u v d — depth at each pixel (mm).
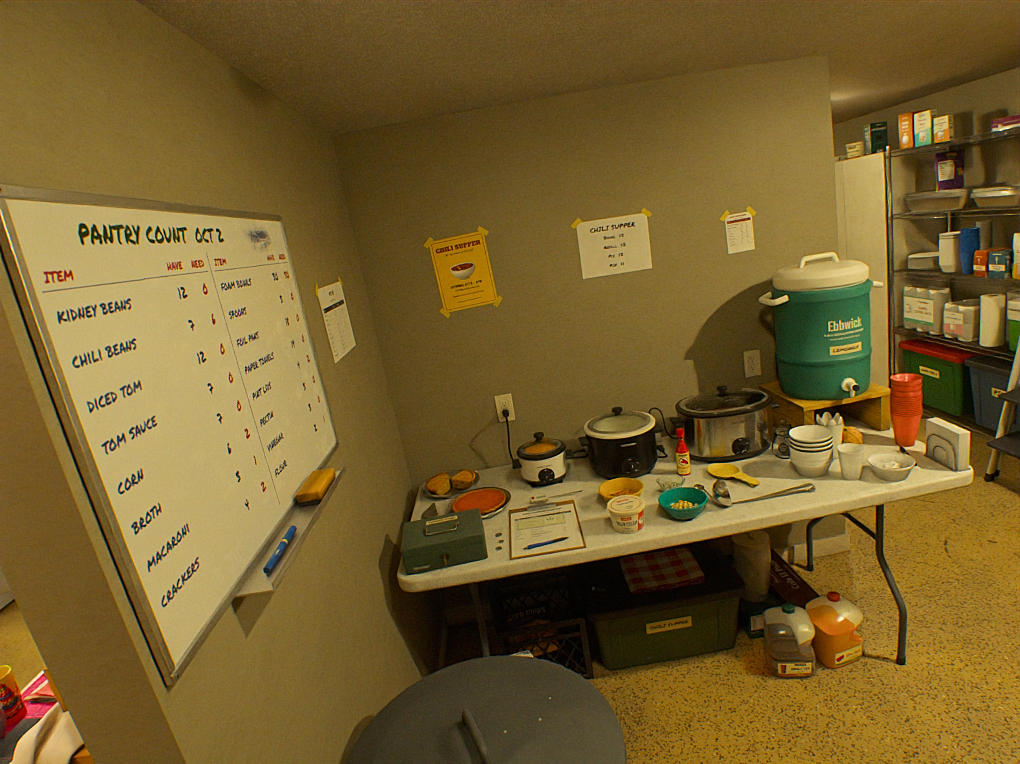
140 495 689
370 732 1183
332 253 1816
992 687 1744
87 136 707
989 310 3008
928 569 2355
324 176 1876
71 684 647
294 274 1386
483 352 2300
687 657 2151
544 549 1701
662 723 1882
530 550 1710
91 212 683
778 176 2184
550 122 2101
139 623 653
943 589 2221
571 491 2055
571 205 2177
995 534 2480
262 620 949
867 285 1942
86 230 669
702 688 1994
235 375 1000
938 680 1818
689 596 2043
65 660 639
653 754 1774
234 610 868
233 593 852
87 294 654
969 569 2300
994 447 2790
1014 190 2727
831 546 2578
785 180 2189
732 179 2179
